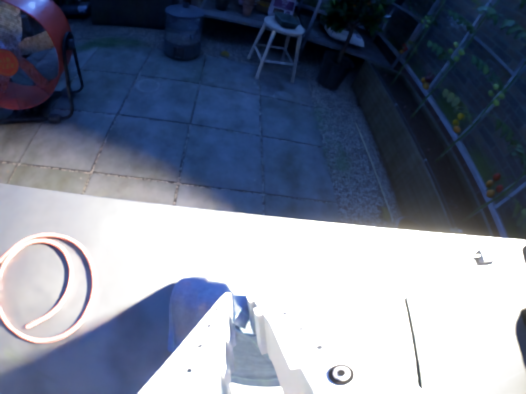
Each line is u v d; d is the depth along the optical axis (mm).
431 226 1340
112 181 1201
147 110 1516
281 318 80
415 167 1512
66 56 1115
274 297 94
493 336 292
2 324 171
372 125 2005
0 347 160
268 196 1392
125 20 2008
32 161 1128
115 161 1265
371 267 313
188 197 1265
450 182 1510
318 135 1795
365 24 1718
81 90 1423
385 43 2617
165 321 224
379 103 1929
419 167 1478
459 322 294
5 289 189
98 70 1624
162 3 1925
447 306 303
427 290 315
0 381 146
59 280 214
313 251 305
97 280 226
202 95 1720
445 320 291
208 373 60
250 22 2037
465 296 320
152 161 1325
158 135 1431
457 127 1325
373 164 1790
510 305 334
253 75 2020
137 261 247
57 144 1223
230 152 1495
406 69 2281
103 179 1193
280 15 1809
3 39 862
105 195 1152
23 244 214
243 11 2083
